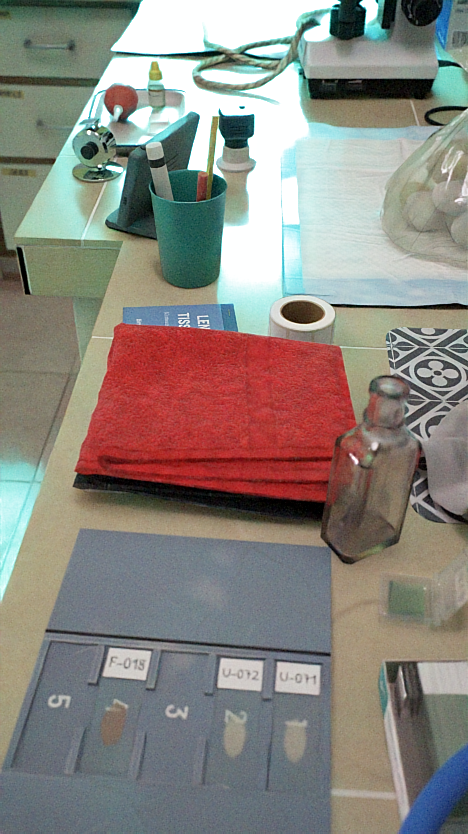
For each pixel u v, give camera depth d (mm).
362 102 1220
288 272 828
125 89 1117
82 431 645
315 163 1026
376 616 513
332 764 439
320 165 1017
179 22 1528
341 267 834
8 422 2001
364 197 958
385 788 430
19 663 485
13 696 468
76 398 676
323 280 815
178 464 557
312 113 1183
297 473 556
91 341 739
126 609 510
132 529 566
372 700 468
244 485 555
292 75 1312
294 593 521
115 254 897
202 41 1436
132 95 1122
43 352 2226
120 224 870
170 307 776
